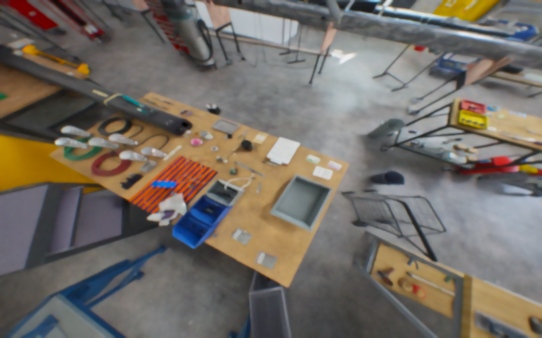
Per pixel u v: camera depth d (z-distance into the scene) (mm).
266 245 746
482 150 2064
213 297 1298
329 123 2263
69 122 2210
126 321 1221
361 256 1455
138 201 838
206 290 1320
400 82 2760
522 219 1637
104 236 961
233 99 2488
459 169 1727
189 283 1341
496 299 673
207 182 891
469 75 1760
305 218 804
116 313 1243
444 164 1952
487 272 1407
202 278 1359
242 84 2677
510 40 1375
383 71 2918
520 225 1608
